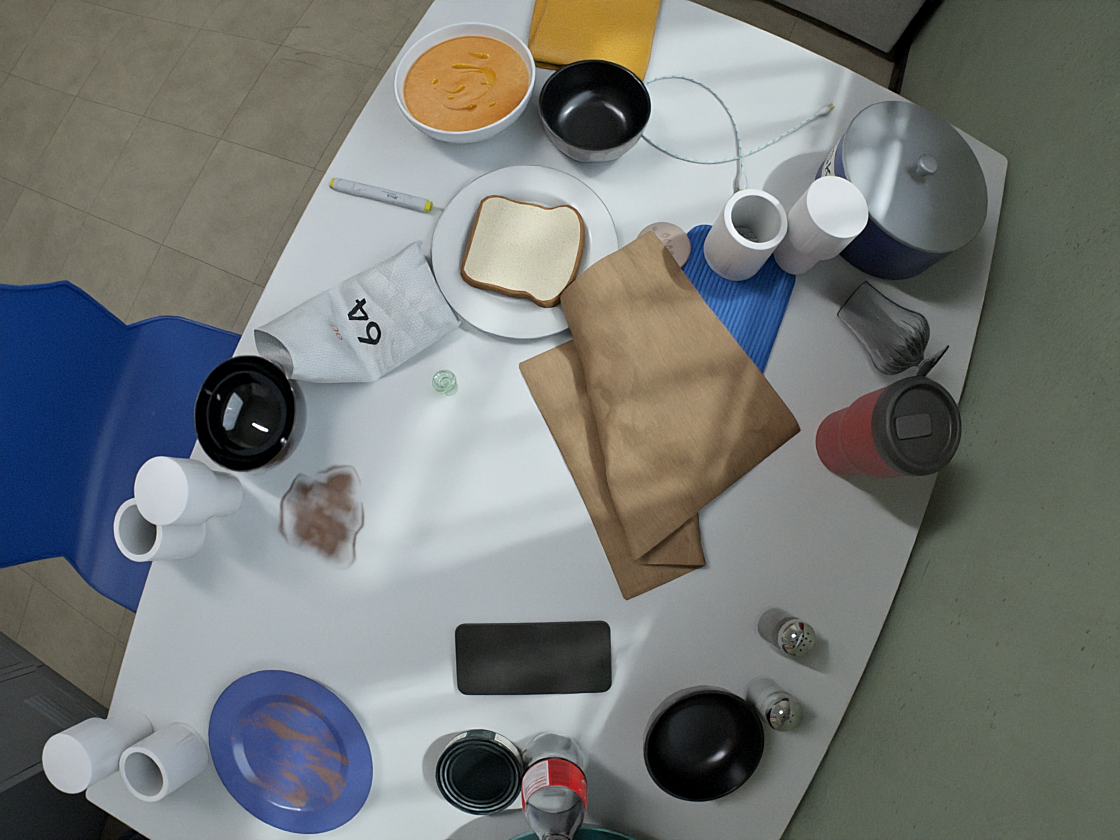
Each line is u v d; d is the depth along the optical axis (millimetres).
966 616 546
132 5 1569
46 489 858
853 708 672
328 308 684
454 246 699
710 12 750
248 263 1467
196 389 973
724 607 670
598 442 682
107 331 899
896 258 647
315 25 1545
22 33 1563
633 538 650
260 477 684
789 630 587
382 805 645
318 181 1489
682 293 693
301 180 1490
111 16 1565
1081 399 486
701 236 710
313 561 675
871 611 669
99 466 942
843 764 631
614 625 668
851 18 1435
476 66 689
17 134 1522
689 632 667
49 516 864
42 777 1016
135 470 965
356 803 631
